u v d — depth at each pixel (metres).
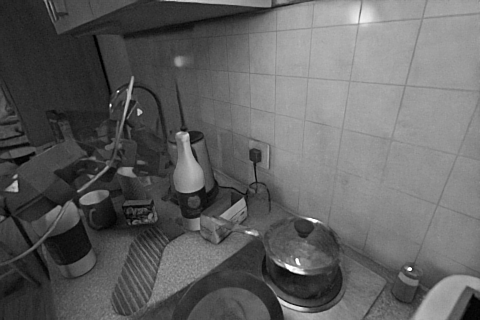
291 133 0.646
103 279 0.562
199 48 0.836
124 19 0.664
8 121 3.236
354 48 0.459
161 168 0.446
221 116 0.869
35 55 1.585
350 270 0.548
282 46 0.579
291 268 0.451
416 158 0.440
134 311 0.488
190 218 0.670
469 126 0.370
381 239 0.546
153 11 0.542
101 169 0.412
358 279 0.527
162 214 0.771
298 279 0.458
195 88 0.942
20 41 1.520
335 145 0.557
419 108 0.412
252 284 0.498
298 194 0.701
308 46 0.528
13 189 0.324
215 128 0.926
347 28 0.457
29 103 1.640
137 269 0.577
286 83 0.605
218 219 0.590
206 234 0.650
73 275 0.564
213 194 0.827
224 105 0.834
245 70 0.701
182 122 1.128
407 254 0.511
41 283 1.627
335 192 0.600
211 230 0.628
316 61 0.526
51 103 1.716
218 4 0.488
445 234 0.444
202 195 0.657
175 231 0.690
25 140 2.587
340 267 0.551
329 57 0.501
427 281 0.497
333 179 0.592
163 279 0.555
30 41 1.549
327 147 0.575
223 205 0.728
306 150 0.626
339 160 0.562
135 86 0.939
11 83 1.554
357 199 0.559
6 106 3.759
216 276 0.508
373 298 0.487
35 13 1.524
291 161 0.679
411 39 0.390
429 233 0.464
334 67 0.500
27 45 1.546
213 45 0.774
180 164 0.614
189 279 0.552
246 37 0.656
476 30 0.333
